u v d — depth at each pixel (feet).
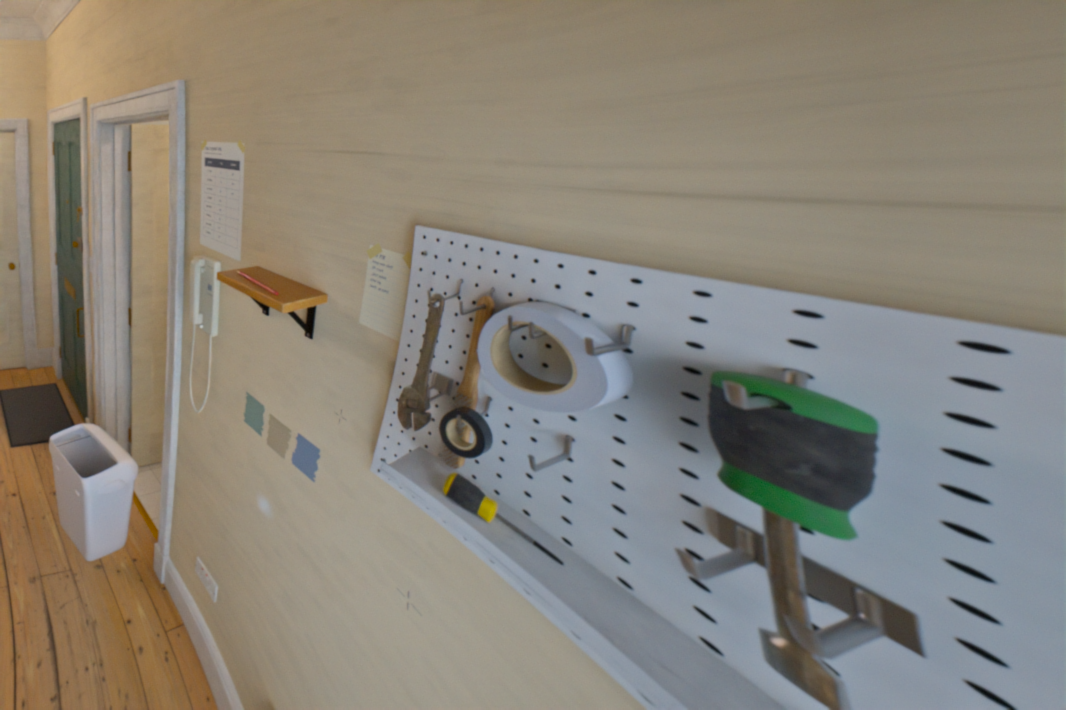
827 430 0.958
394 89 2.150
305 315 2.912
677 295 1.102
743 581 1.126
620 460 1.220
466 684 1.760
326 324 2.712
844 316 0.977
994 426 0.928
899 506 0.989
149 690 3.913
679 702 1.061
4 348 11.883
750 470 1.019
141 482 7.499
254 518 3.342
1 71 11.170
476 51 1.648
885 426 0.976
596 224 1.266
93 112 7.357
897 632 1.024
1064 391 0.898
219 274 3.258
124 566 5.465
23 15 10.660
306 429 2.831
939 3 0.960
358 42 2.359
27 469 7.822
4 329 11.874
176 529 4.894
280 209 3.164
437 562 1.793
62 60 9.676
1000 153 0.933
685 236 1.127
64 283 10.476
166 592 4.975
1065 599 0.937
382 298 2.274
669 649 1.173
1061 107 0.913
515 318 1.327
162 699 3.855
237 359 3.720
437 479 1.612
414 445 1.883
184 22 4.383
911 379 0.954
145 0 5.271
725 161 1.081
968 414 0.936
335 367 2.611
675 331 1.111
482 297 1.559
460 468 1.636
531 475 1.401
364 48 2.321
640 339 1.158
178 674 4.026
